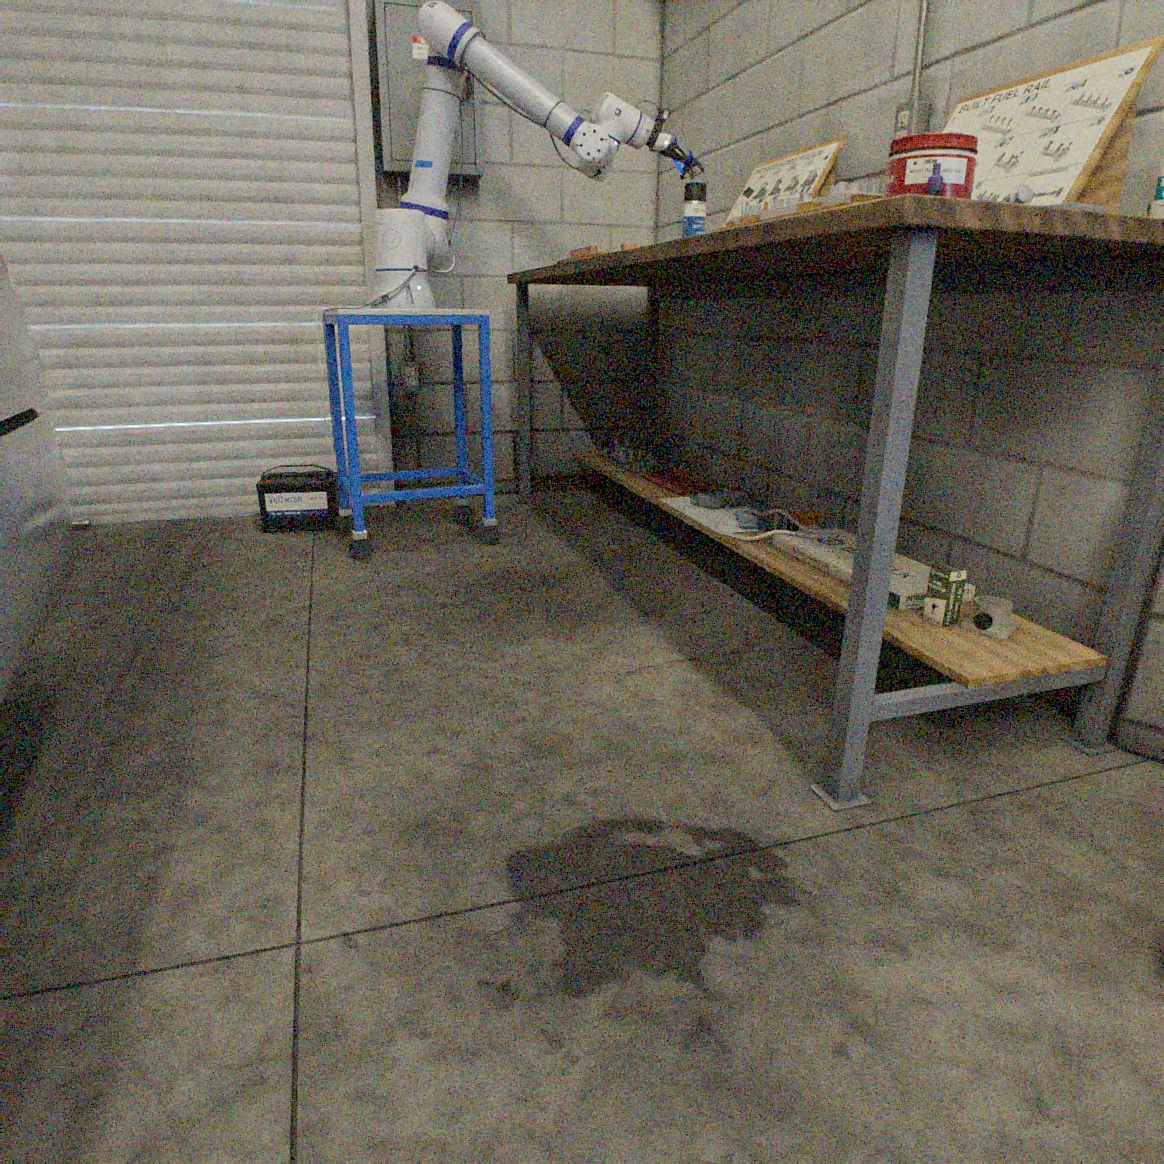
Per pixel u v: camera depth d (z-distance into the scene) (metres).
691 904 1.016
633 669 1.694
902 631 1.420
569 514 2.993
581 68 2.881
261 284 2.749
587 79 2.899
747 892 1.038
